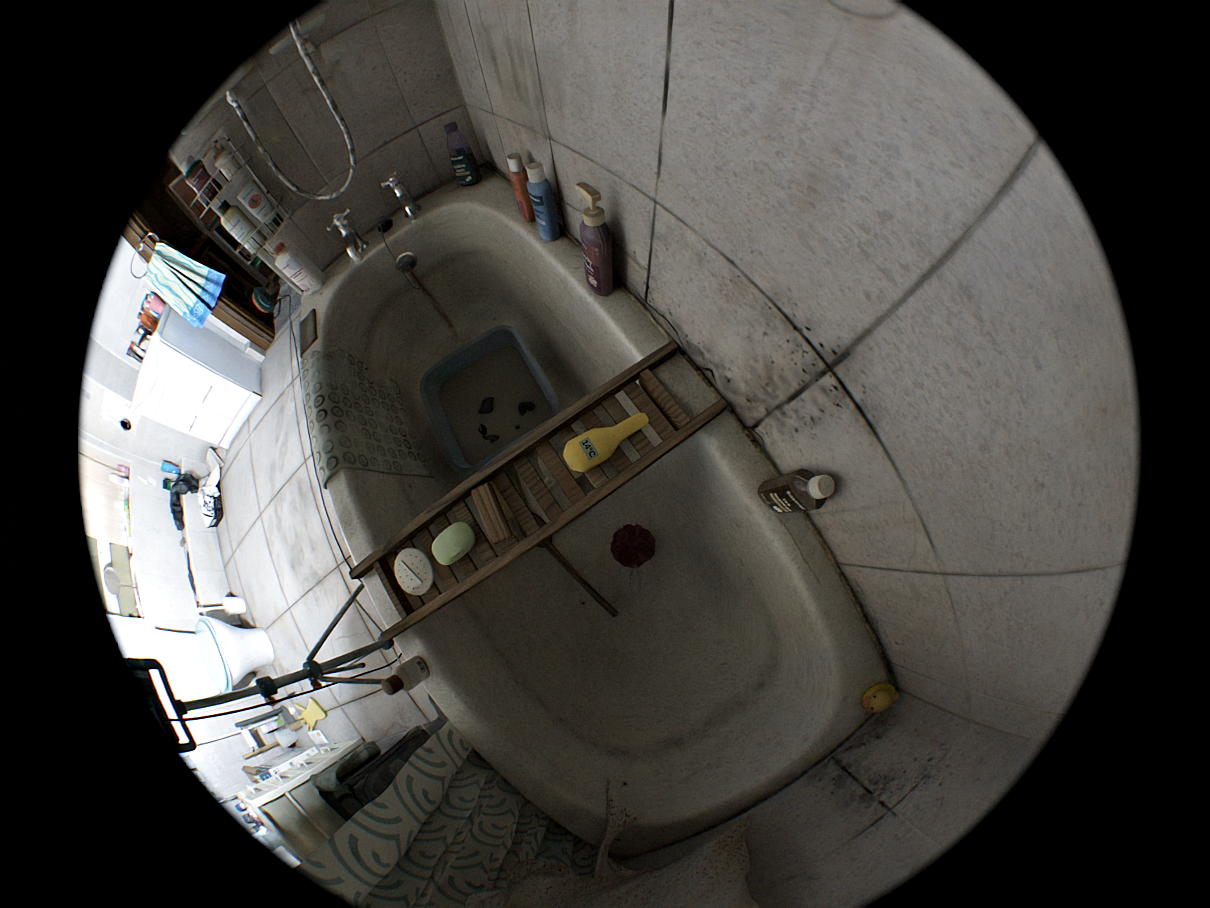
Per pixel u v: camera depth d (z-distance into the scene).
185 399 0.655
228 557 0.949
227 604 0.754
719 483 0.522
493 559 0.445
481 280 0.942
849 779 0.241
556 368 0.942
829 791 0.245
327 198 0.425
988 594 0.145
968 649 0.173
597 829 0.316
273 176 0.283
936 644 0.237
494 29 0.188
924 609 0.255
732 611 0.706
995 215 0.050
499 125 0.464
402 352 0.930
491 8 0.136
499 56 0.253
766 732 0.436
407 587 0.426
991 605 0.140
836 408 0.289
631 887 0.146
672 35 0.113
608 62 0.180
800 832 0.187
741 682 0.578
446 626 0.499
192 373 0.639
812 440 0.355
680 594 0.794
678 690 0.641
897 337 0.178
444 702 0.395
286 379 1.189
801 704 0.436
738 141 0.178
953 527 0.188
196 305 0.534
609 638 0.773
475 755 0.407
